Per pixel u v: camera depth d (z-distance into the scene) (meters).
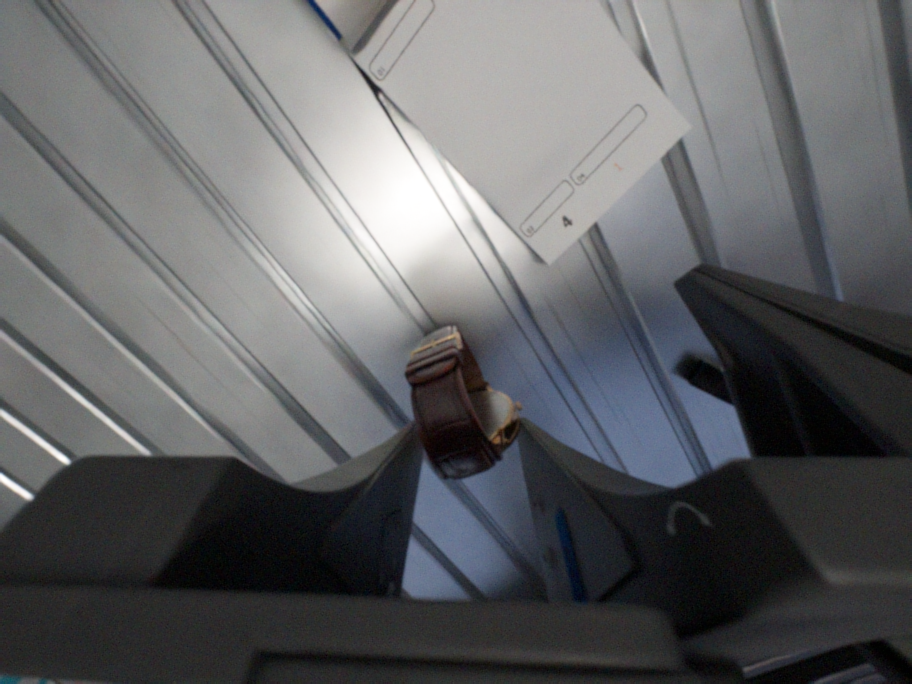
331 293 0.167
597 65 0.130
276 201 0.151
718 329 0.103
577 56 0.129
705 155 0.147
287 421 0.194
